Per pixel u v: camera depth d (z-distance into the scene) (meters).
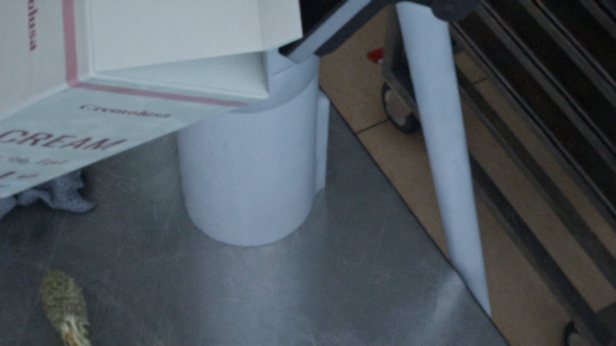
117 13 0.328
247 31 0.325
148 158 0.835
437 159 0.664
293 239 0.796
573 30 1.418
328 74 2.064
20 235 0.792
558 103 1.465
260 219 0.766
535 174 1.625
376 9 0.350
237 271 0.779
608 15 1.315
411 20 0.551
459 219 0.725
